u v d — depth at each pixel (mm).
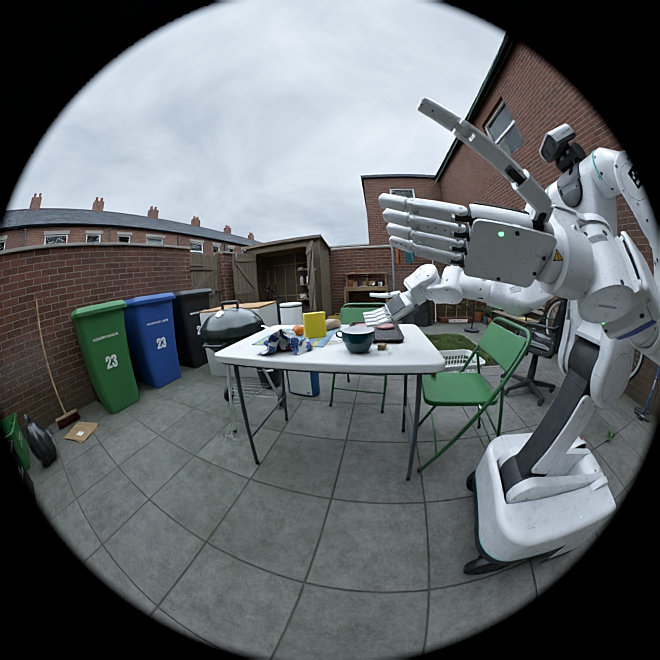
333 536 544
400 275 4655
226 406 1565
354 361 651
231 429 1269
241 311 1286
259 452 1068
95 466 514
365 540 512
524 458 335
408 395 1637
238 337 1183
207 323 1183
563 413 257
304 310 5310
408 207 160
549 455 252
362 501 722
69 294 948
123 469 628
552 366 1512
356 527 582
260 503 704
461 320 4149
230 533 505
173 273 2553
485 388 809
